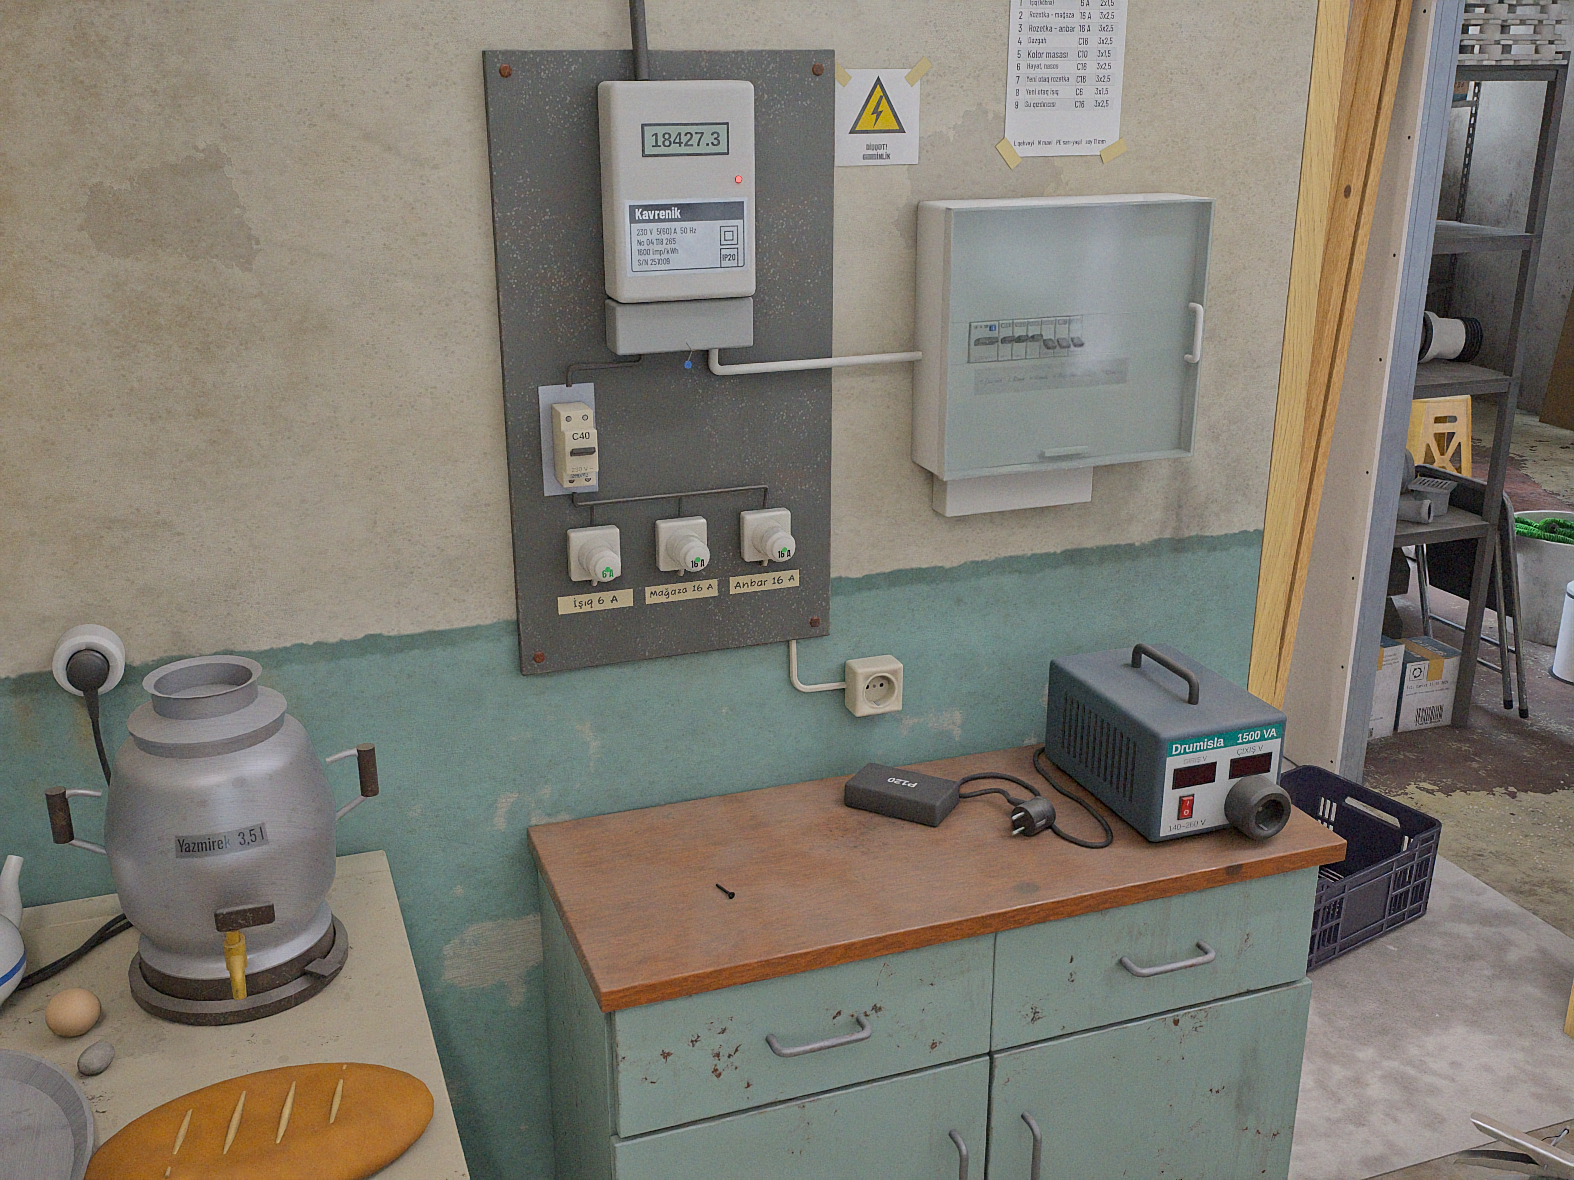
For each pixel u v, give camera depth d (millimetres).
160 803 1375
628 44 1583
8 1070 1365
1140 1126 1821
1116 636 2025
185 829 1376
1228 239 1898
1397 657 4098
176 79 1452
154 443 1545
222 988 1437
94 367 1504
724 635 1812
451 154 1557
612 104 1526
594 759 1819
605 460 1697
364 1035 1424
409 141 1540
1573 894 3386
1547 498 6386
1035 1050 1727
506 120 1552
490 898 1828
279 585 1630
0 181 1429
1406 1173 2544
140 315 1504
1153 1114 1822
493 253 1601
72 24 1410
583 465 1625
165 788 1374
